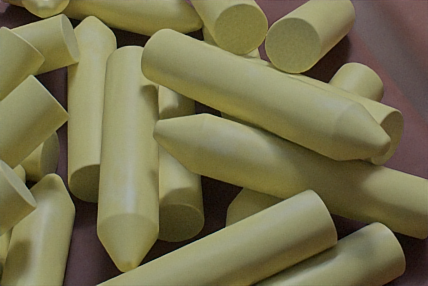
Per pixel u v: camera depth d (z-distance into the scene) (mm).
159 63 353
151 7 414
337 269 313
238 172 326
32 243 326
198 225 343
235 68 339
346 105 317
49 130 340
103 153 343
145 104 356
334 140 314
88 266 341
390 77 411
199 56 347
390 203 327
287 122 324
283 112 324
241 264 305
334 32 373
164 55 353
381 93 383
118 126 347
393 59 422
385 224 330
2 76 355
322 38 351
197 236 349
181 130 328
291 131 324
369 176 328
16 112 335
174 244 347
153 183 333
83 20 421
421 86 409
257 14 361
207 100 344
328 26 365
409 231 330
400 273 323
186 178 347
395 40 431
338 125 314
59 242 331
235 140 327
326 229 312
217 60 343
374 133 313
